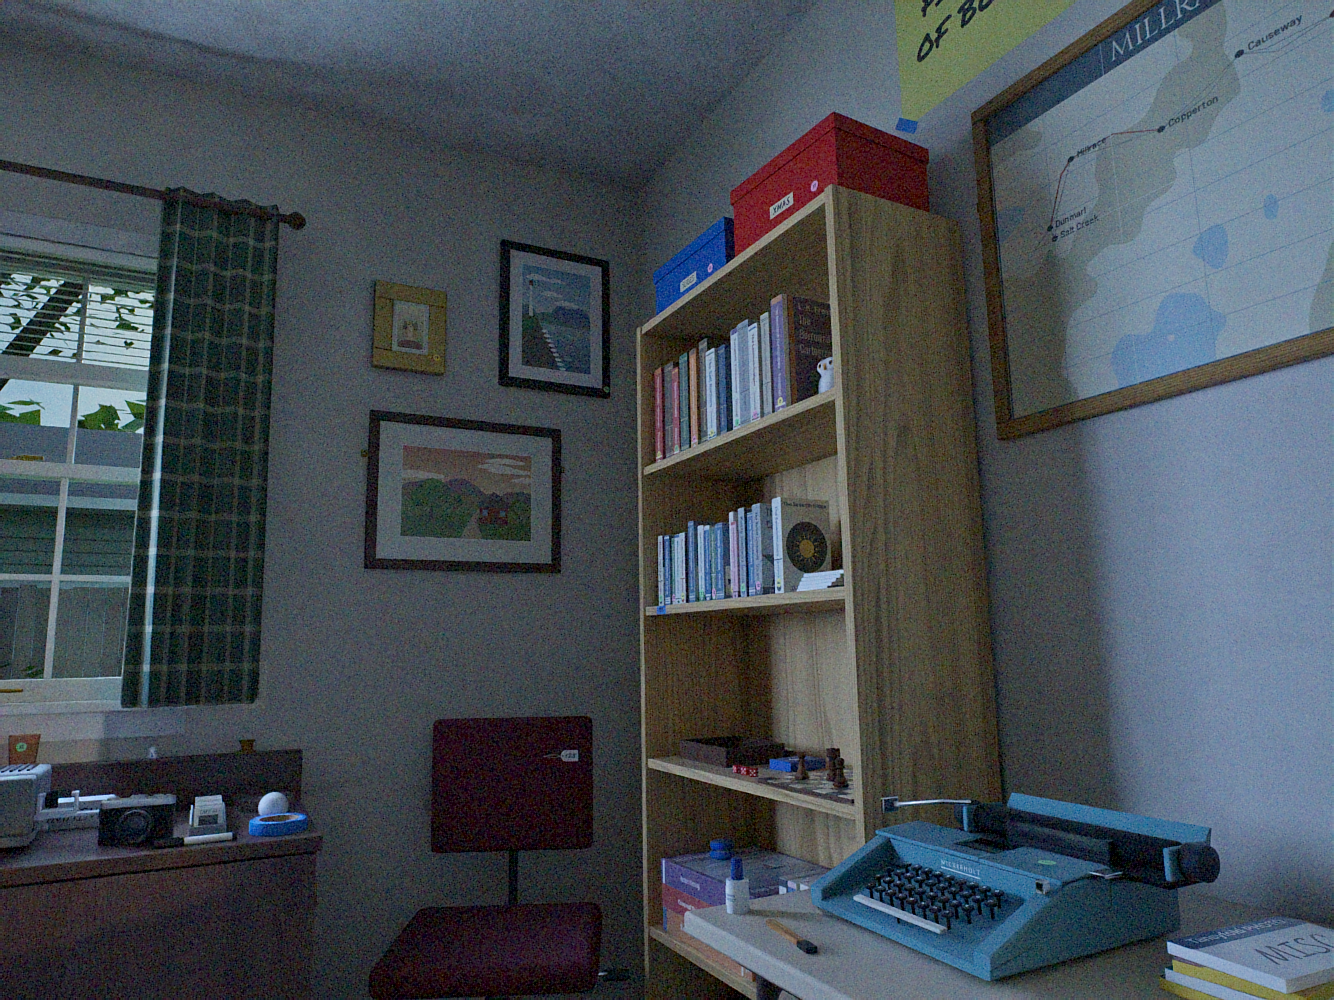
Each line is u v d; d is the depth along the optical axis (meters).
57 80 2.144
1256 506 1.128
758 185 1.711
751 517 1.696
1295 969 0.749
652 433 2.077
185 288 2.135
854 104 1.918
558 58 2.245
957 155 1.635
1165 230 1.247
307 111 2.432
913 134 1.745
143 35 2.120
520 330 2.626
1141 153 1.286
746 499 2.168
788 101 2.149
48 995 1.468
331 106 2.423
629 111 2.477
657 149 2.672
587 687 2.582
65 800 1.817
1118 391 1.290
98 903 1.520
